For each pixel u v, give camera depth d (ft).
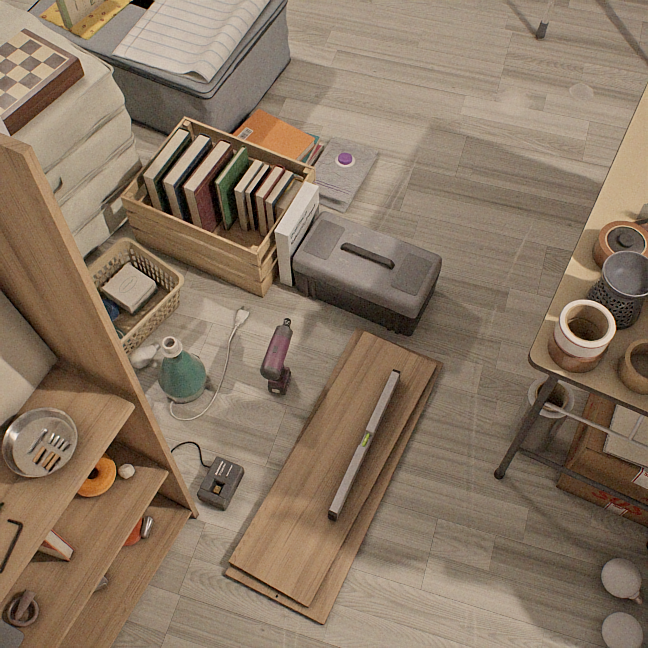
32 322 4.656
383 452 7.132
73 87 7.034
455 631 6.470
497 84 9.535
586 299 5.172
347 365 7.572
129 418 5.326
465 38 9.941
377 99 9.442
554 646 6.402
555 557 6.752
